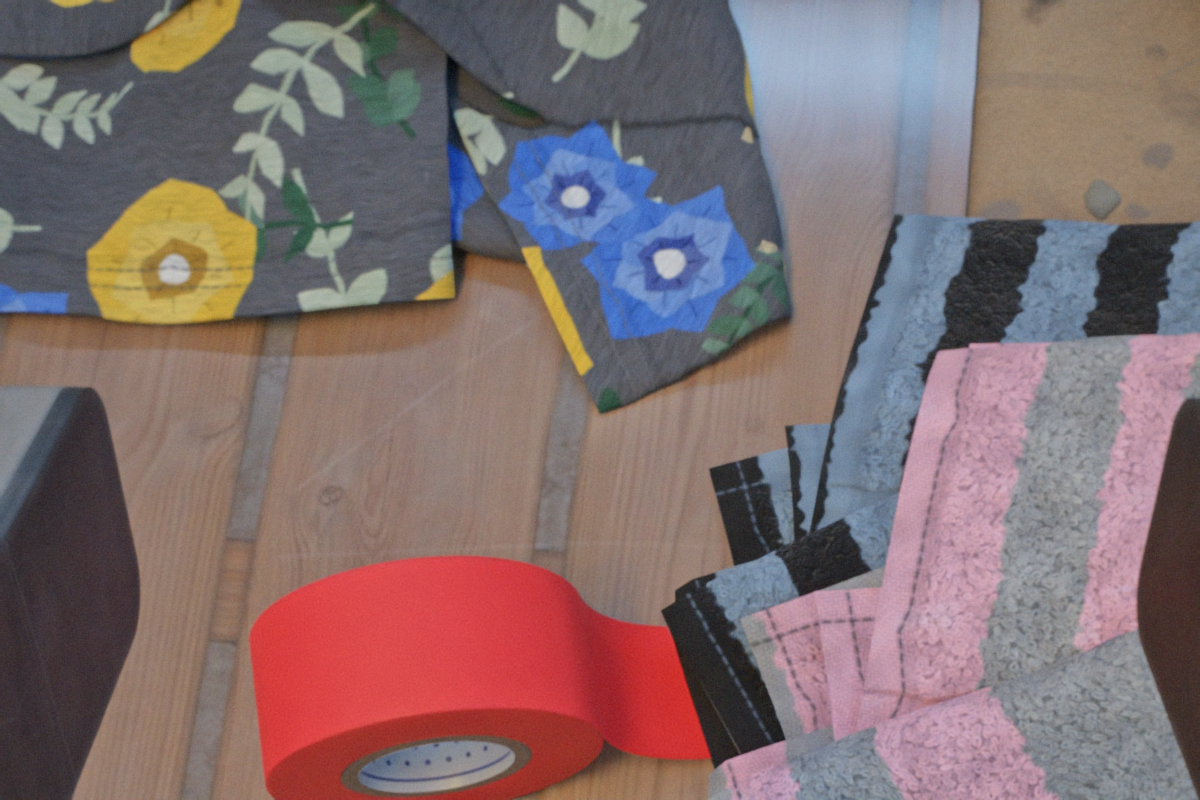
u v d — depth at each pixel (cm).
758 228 41.0
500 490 41.3
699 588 37.8
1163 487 13.6
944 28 43.4
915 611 35.0
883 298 40.2
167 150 43.7
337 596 33.5
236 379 42.9
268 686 34.4
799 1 44.1
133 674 41.0
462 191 42.8
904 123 42.8
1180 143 42.3
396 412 42.2
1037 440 35.5
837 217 42.3
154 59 44.0
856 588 36.7
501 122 43.2
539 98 42.8
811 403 41.1
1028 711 33.0
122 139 44.2
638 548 40.6
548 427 41.6
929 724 33.7
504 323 42.5
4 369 43.6
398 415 42.1
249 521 41.8
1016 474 35.3
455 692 32.8
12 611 11.4
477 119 43.1
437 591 33.4
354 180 42.3
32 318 43.9
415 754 37.6
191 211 43.6
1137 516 34.4
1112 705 32.8
